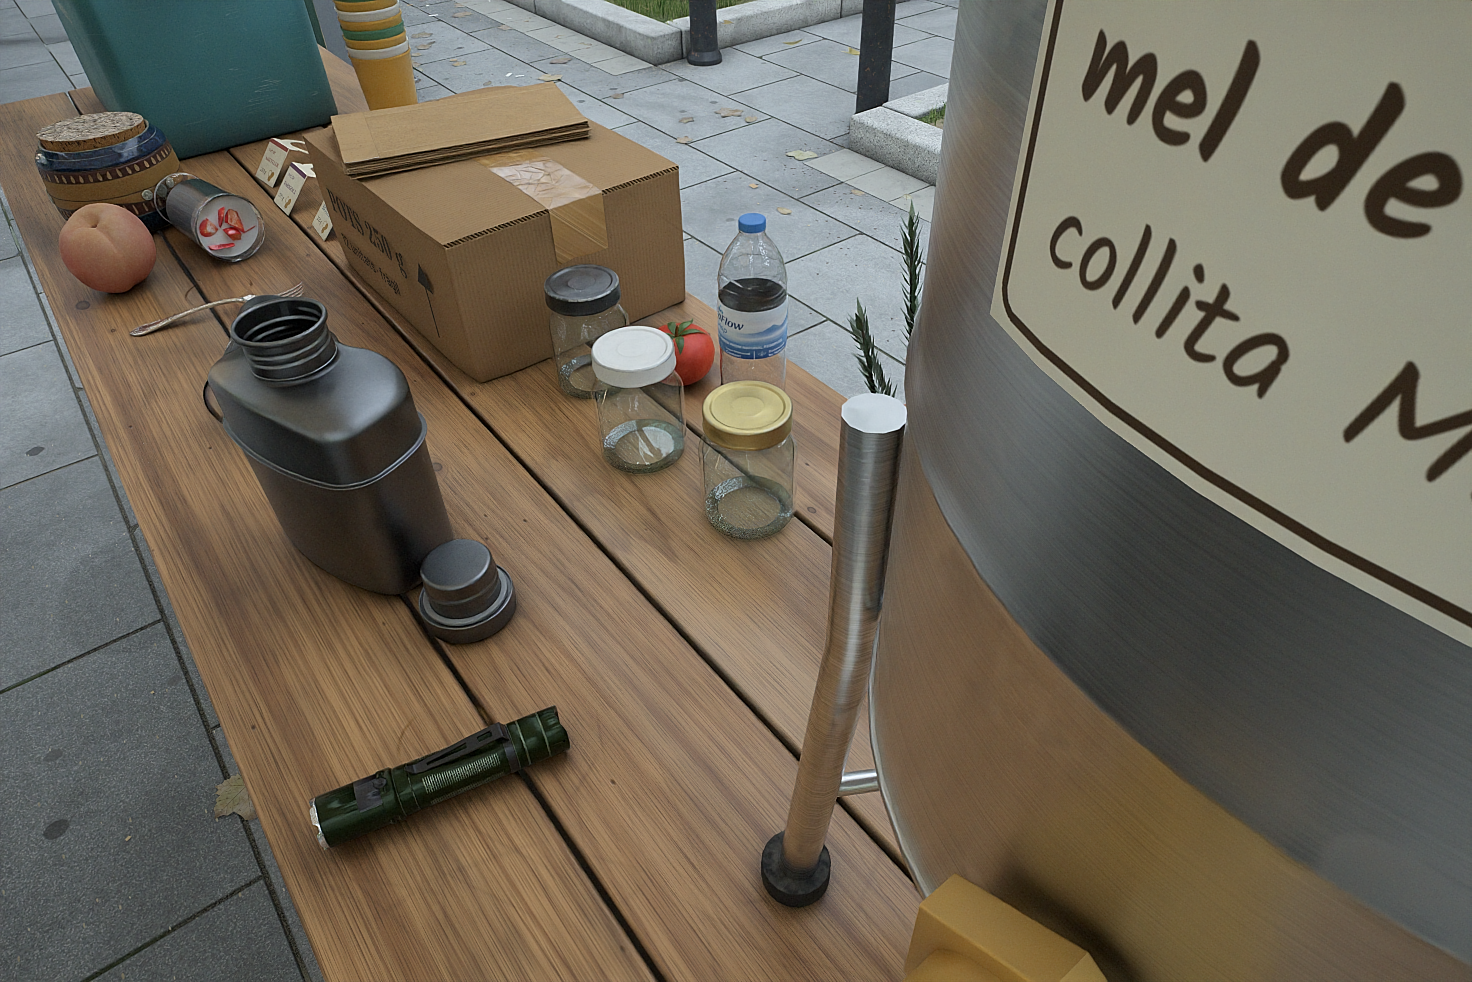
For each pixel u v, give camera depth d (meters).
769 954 0.427
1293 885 0.127
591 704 0.533
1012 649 0.161
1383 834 0.112
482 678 0.548
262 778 0.501
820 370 2.185
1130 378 0.114
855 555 0.282
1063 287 0.122
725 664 0.552
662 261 0.829
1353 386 0.090
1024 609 0.151
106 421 0.749
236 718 0.531
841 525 0.278
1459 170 0.076
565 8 4.293
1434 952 0.115
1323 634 0.105
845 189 2.939
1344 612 0.102
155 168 0.970
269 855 1.310
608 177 0.767
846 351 2.244
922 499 0.191
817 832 0.405
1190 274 0.102
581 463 0.696
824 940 0.431
